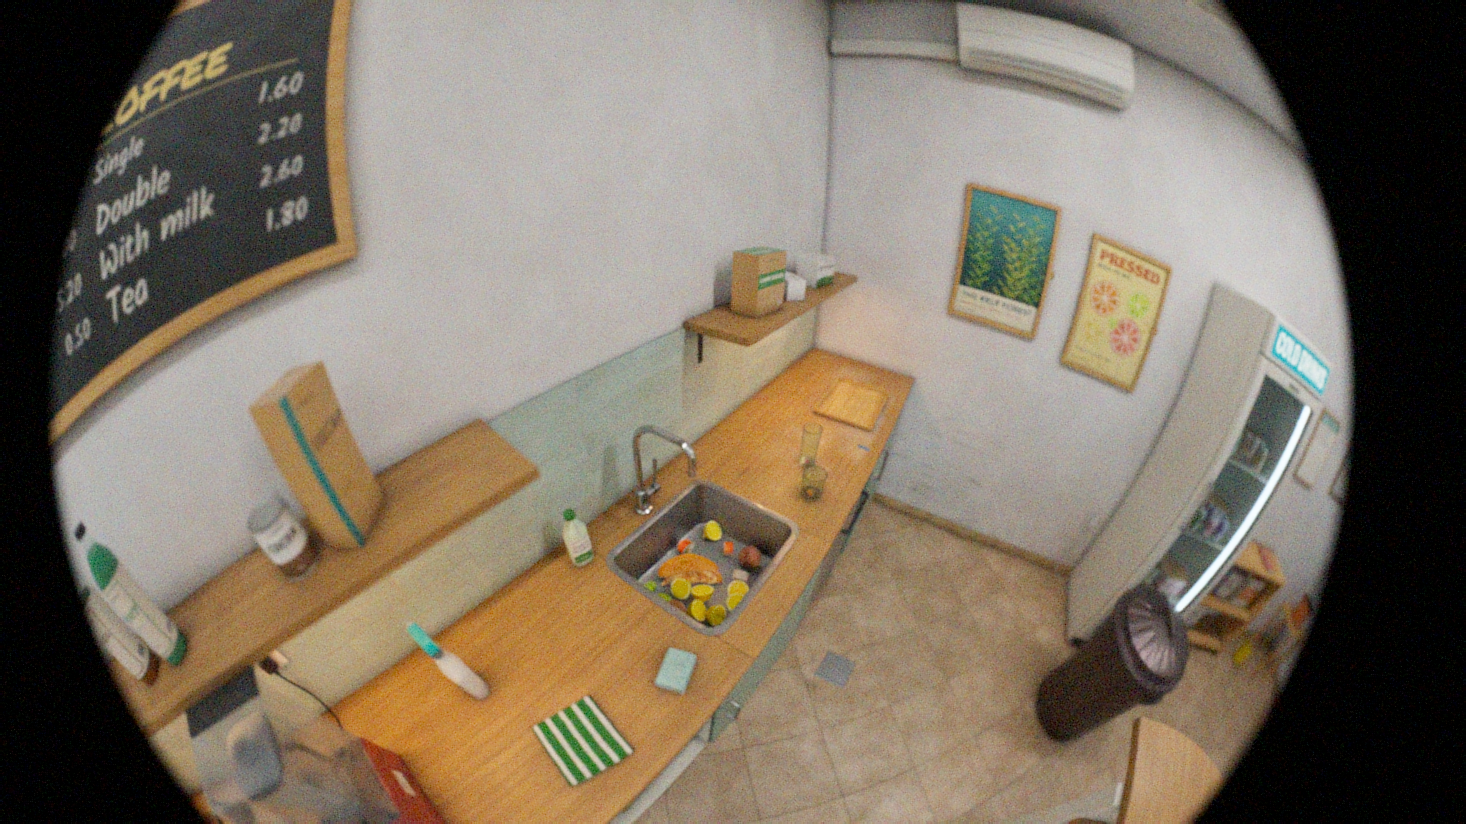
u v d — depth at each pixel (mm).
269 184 269
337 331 459
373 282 490
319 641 463
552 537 1013
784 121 1304
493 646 745
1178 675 419
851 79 1444
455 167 534
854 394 1771
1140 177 783
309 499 365
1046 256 1258
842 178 1729
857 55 1359
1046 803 568
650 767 542
